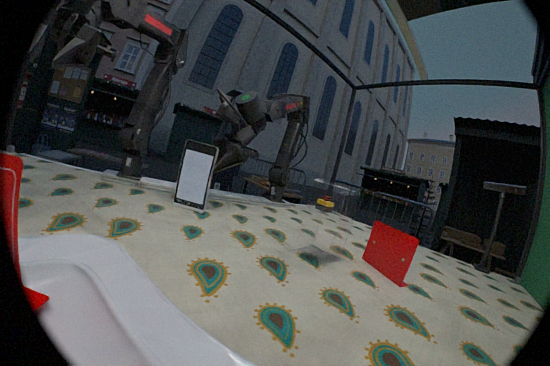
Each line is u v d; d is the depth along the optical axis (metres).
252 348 0.116
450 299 0.229
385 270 0.318
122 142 0.360
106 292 0.086
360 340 0.144
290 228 0.501
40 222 0.106
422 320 0.176
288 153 0.712
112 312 0.075
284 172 0.701
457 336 0.132
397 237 0.318
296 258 0.325
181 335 0.089
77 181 0.261
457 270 0.385
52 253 0.077
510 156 1.676
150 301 0.105
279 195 0.730
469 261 1.965
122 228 0.210
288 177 0.726
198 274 0.195
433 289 0.270
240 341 0.120
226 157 0.411
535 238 0.265
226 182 3.178
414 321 0.176
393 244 0.322
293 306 0.189
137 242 0.199
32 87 0.932
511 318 0.133
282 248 0.355
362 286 0.265
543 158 0.281
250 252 0.300
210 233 0.321
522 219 1.415
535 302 0.150
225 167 0.425
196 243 0.267
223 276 0.210
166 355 0.070
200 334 0.096
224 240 0.313
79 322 0.055
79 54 0.123
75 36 0.106
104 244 0.133
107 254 0.125
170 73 0.408
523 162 1.516
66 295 0.064
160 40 0.350
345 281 0.274
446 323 0.163
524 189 0.308
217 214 0.437
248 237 0.361
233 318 0.146
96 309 0.072
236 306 0.164
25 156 0.191
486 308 0.183
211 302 0.157
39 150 1.298
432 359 0.105
